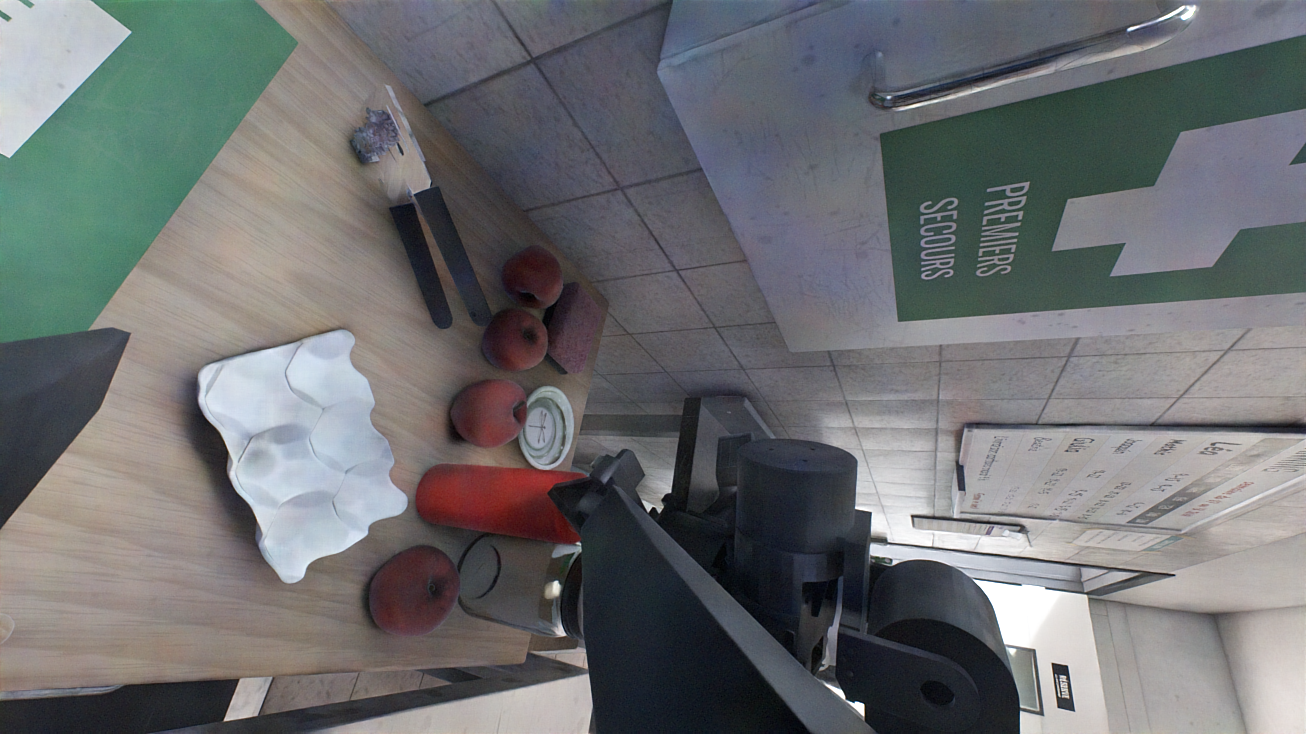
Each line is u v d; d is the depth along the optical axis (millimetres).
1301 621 2002
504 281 532
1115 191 272
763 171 302
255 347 344
